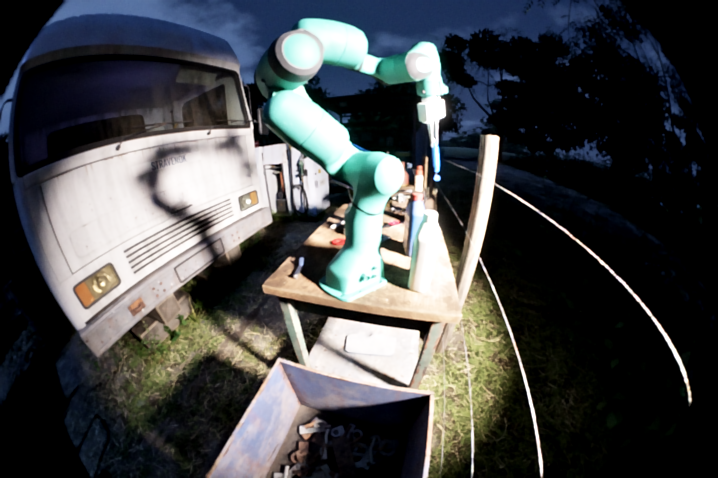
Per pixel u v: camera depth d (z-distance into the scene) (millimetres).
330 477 565
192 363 1222
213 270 1998
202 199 1550
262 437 563
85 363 932
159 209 1176
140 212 1034
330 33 310
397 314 571
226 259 1997
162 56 882
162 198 1185
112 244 864
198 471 598
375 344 1080
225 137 1653
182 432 772
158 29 740
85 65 418
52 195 446
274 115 357
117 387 880
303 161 3325
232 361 1277
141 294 1039
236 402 1014
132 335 1353
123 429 637
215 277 1897
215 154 1588
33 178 306
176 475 536
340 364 996
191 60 1136
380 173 454
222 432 832
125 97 1252
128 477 387
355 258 613
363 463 612
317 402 800
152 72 1077
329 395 722
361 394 648
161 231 1209
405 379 894
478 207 831
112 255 868
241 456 444
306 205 3702
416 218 715
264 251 2735
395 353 1035
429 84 525
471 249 919
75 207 600
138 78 1047
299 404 864
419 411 622
